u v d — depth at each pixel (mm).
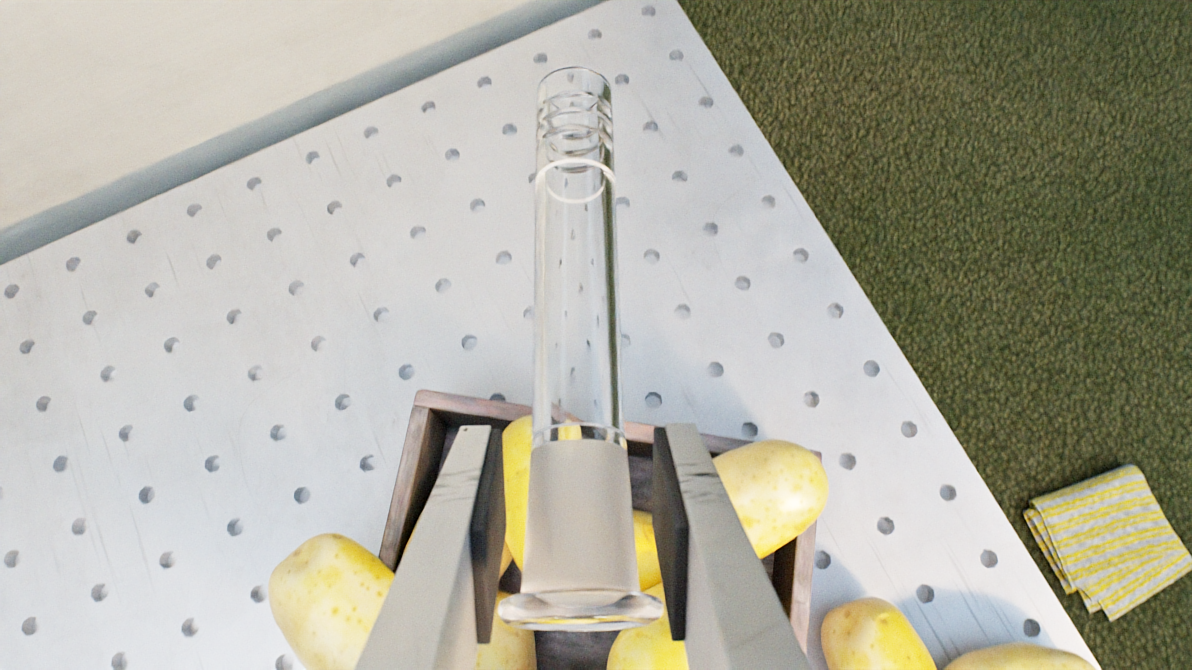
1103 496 1416
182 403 602
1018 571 550
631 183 645
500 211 641
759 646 87
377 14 671
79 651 553
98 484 586
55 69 575
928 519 562
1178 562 1407
